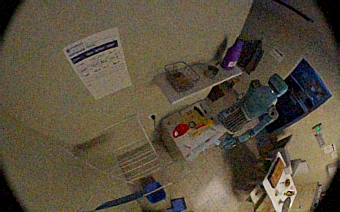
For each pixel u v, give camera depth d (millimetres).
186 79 525
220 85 2652
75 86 306
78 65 258
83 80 313
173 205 1095
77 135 521
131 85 493
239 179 1305
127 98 552
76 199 289
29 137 185
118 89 463
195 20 352
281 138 1428
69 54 208
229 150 1651
